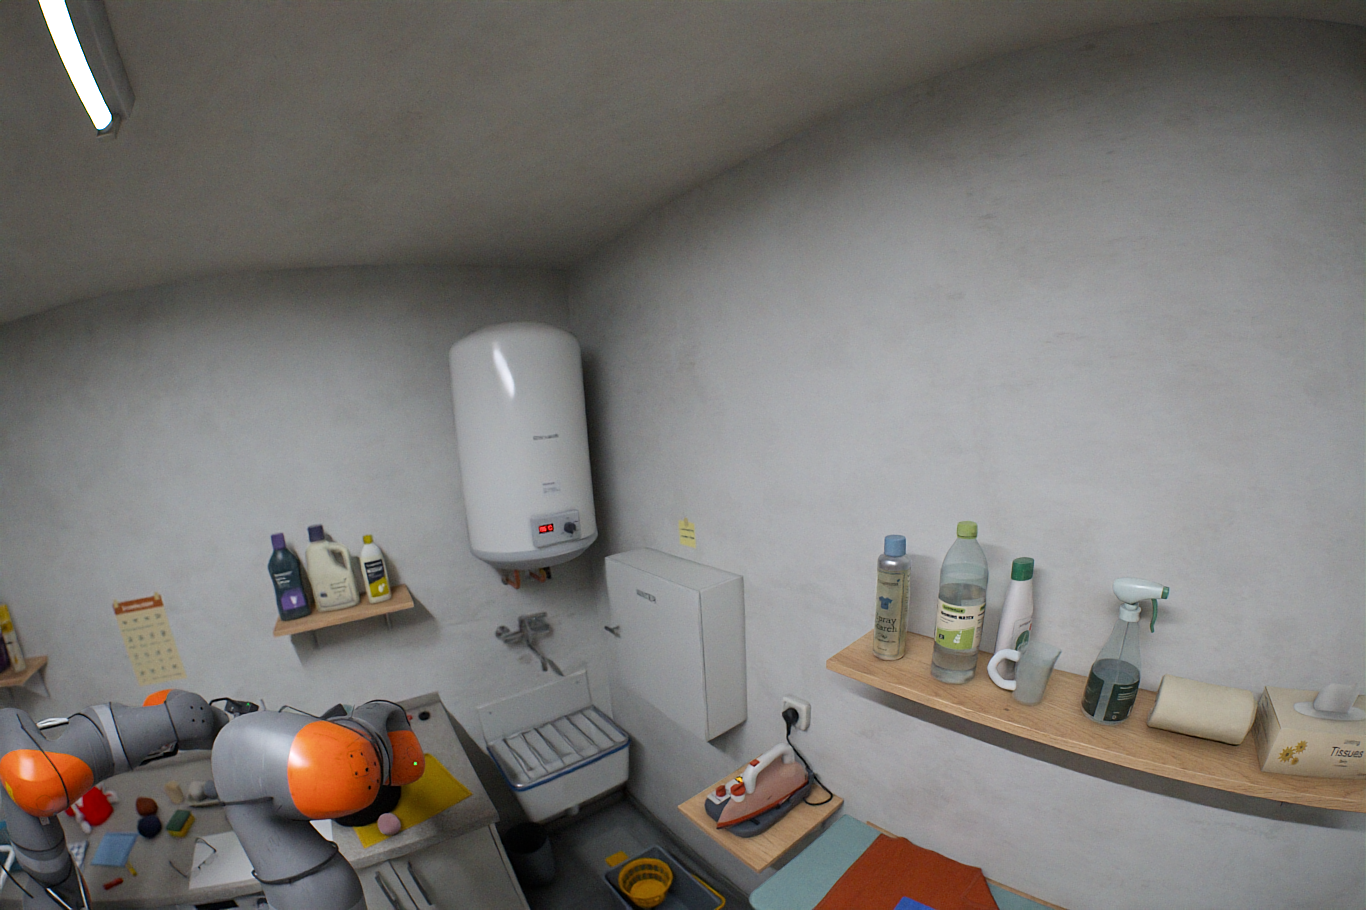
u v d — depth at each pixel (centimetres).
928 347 77.9
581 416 148.0
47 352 63.1
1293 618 31.3
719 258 114.6
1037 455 65.5
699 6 49.1
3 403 51.6
